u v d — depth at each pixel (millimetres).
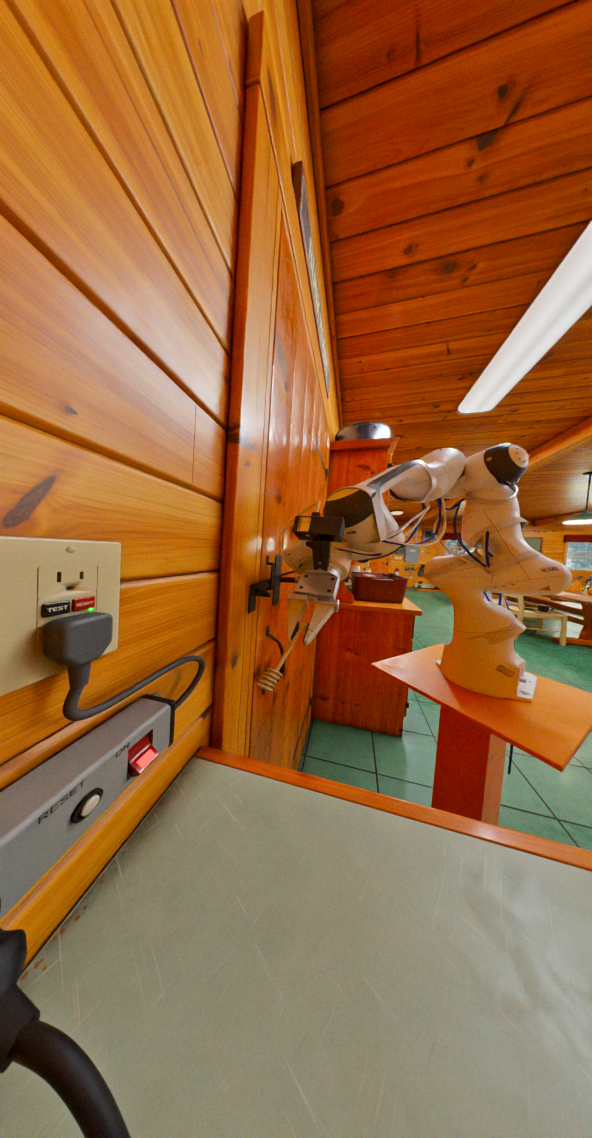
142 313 194
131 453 194
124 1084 117
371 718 1276
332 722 1329
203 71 238
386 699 1254
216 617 338
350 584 1862
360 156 659
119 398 181
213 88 254
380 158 661
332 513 387
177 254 224
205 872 196
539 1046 130
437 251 858
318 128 597
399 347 1257
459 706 457
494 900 186
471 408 1655
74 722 172
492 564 504
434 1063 125
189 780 273
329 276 897
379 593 1353
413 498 519
